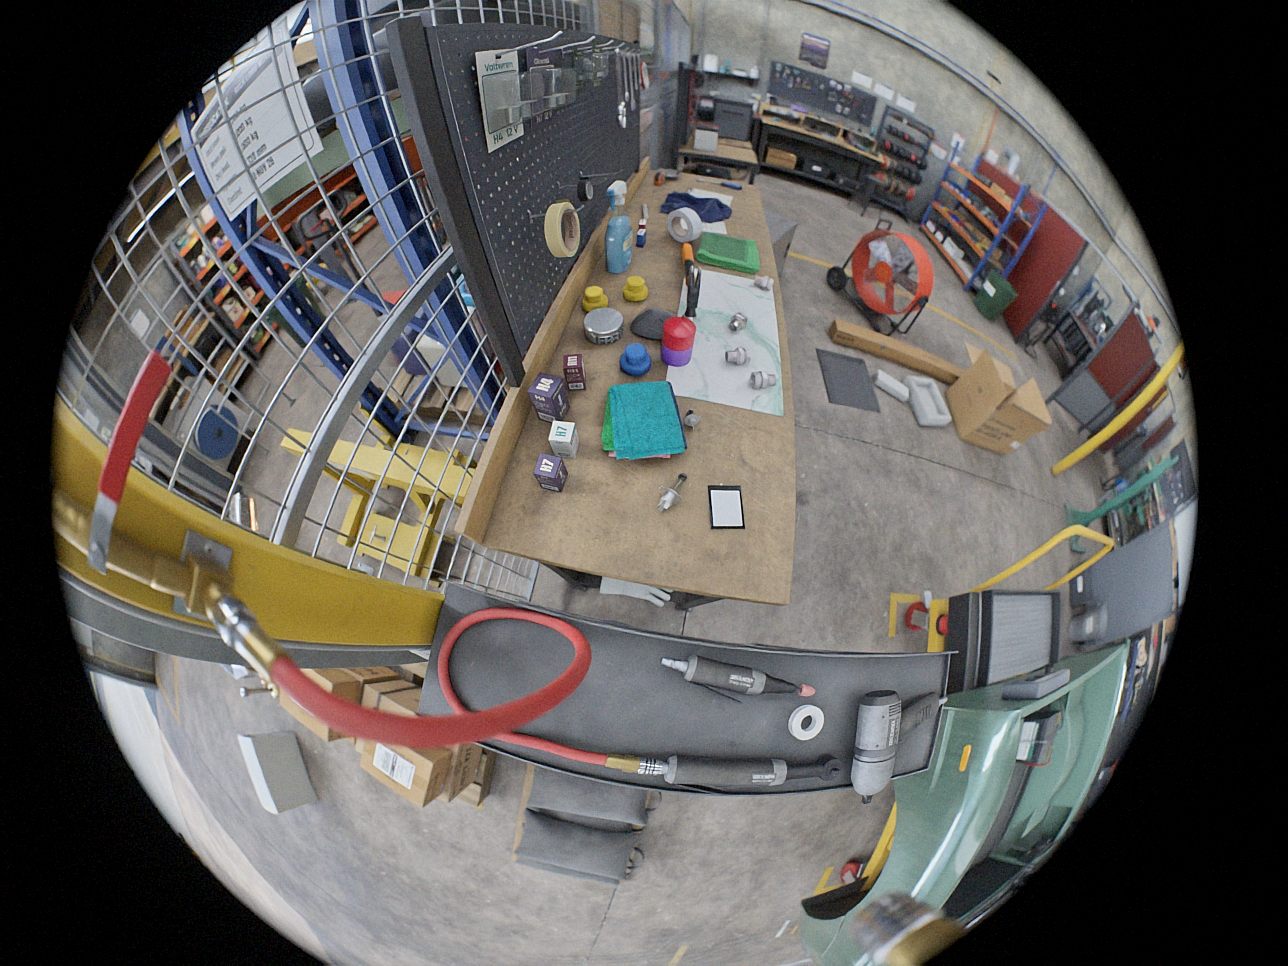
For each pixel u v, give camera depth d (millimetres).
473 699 399
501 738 365
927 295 1639
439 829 899
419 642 405
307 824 699
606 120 633
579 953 522
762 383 700
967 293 2605
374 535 1295
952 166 2188
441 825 912
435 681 407
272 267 667
